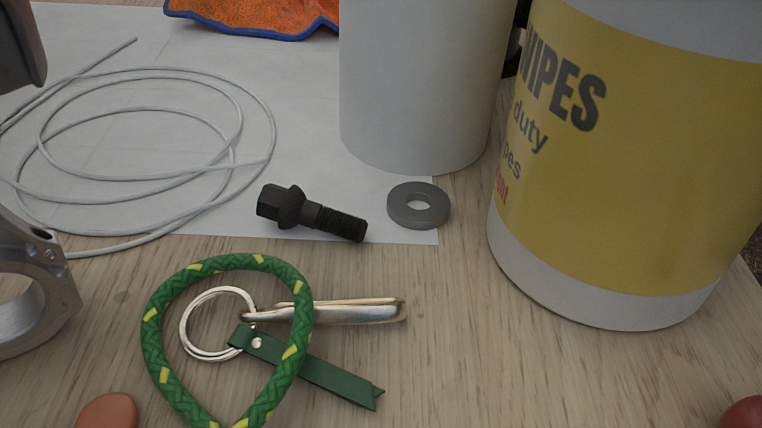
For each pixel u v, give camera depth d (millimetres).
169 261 285
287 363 220
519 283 277
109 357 241
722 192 204
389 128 328
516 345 257
